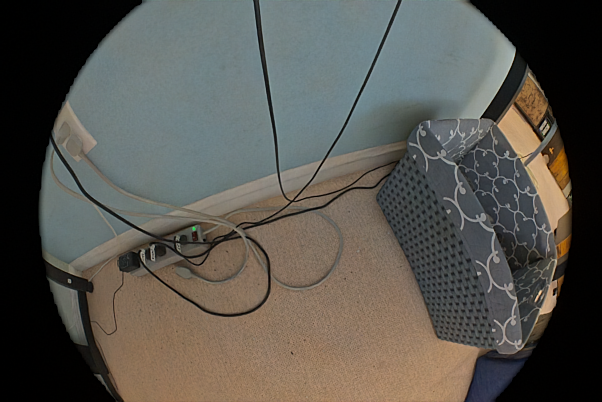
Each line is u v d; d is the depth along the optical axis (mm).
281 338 349
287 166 422
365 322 362
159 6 59
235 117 257
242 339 344
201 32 123
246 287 397
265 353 332
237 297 386
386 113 362
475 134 316
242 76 201
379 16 155
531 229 245
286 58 198
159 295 373
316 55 206
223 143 293
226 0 98
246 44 162
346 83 265
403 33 183
